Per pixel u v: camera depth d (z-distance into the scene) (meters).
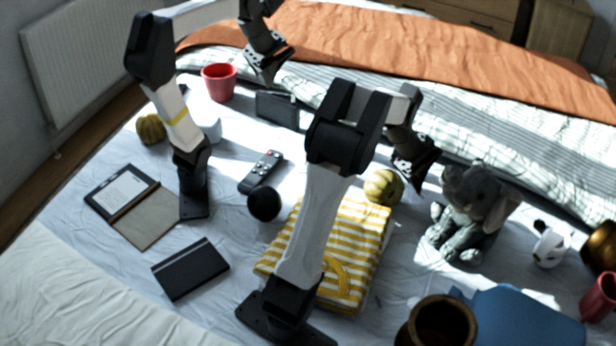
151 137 1.136
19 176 1.806
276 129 1.218
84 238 0.928
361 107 0.643
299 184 1.062
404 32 1.530
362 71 1.328
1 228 1.631
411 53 1.408
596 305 0.699
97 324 0.641
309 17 1.602
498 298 0.765
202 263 0.875
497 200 0.783
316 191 0.632
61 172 1.897
